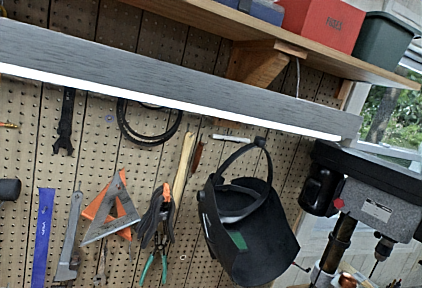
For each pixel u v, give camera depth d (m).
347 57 0.634
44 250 0.786
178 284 1.029
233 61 0.789
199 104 0.462
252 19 0.525
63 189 0.762
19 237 0.765
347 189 0.858
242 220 0.931
